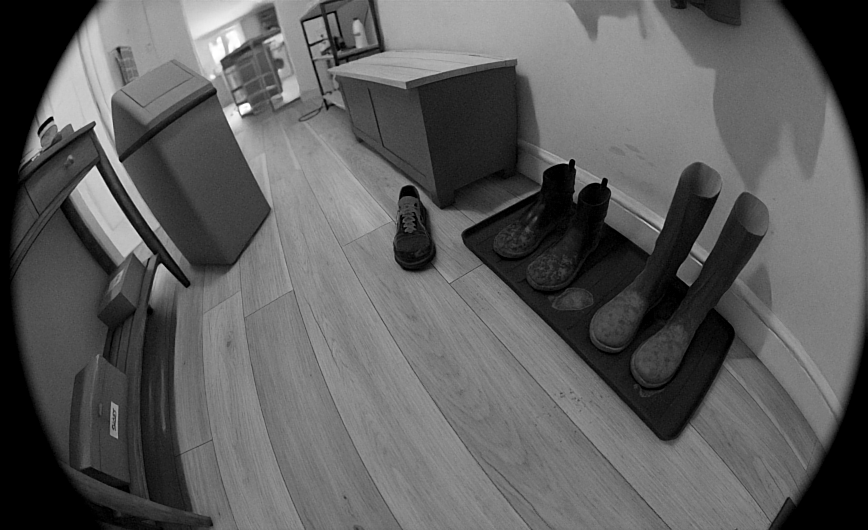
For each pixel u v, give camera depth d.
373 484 0.473
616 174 0.742
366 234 0.983
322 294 0.830
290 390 0.632
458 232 0.925
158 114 0.546
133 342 0.509
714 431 0.388
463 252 0.865
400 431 0.549
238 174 0.970
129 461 0.277
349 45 1.940
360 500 0.450
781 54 0.151
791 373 0.329
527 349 0.637
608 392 0.531
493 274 0.795
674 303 0.627
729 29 0.231
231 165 0.925
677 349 0.489
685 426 0.403
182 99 0.624
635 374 0.516
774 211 0.337
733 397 0.417
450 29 0.969
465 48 0.976
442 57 0.889
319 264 0.918
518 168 1.109
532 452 0.482
